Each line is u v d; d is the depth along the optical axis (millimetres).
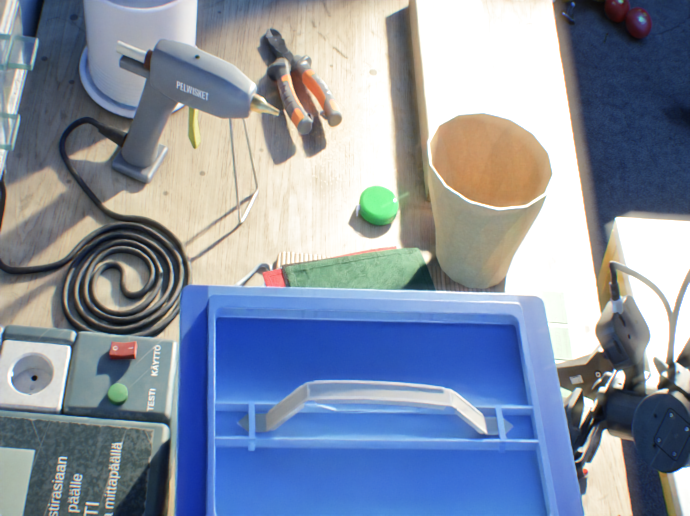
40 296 1379
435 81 1604
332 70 1670
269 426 986
